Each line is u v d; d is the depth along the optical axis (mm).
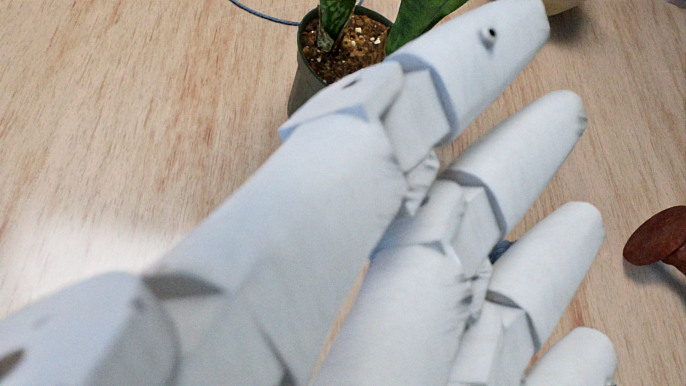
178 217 373
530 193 74
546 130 78
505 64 67
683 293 509
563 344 87
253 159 418
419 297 53
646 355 455
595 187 543
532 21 71
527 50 70
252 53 474
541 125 78
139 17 450
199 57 451
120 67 419
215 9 485
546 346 425
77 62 407
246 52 472
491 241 70
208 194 390
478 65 63
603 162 568
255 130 433
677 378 454
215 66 452
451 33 63
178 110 417
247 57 469
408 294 53
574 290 81
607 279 484
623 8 760
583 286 470
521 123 78
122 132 391
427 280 55
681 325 487
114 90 406
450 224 61
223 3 492
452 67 60
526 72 602
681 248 465
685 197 587
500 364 69
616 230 521
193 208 380
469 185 71
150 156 389
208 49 459
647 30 752
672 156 617
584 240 83
